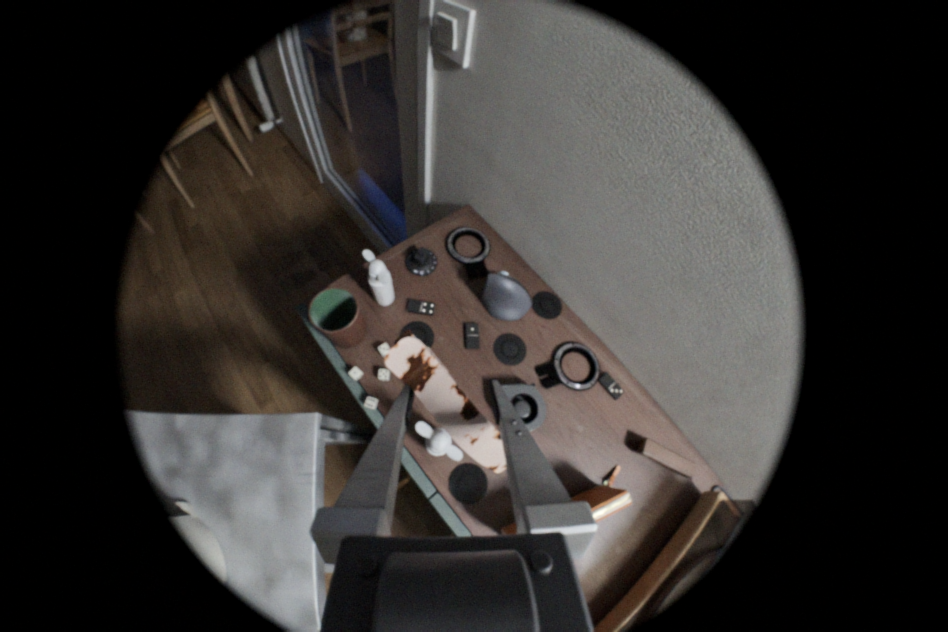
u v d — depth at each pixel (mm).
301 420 456
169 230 1438
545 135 406
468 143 542
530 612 53
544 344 552
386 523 103
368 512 101
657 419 522
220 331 1279
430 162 679
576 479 472
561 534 83
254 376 1229
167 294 1309
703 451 498
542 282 600
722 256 309
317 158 1450
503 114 439
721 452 461
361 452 1173
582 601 66
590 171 386
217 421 438
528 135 429
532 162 455
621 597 408
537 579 72
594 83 308
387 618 52
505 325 557
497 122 458
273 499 410
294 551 388
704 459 506
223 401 1175
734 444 428
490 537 83
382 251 1477
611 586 414
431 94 529
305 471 430
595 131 346
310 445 445
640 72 262
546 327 565
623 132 320
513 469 124
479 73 422
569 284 553
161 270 1349
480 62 407
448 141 583
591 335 569
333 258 1473
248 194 1569
